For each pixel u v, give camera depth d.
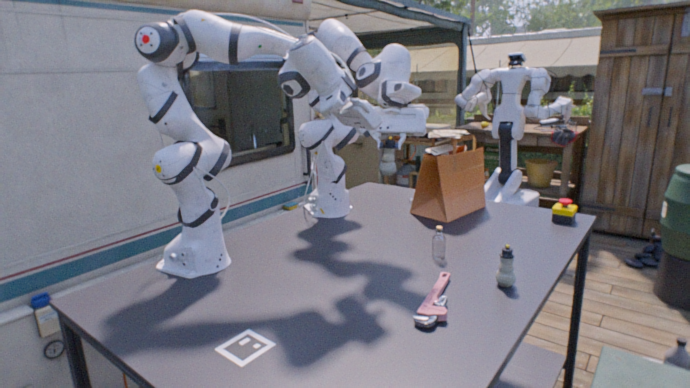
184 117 1.212
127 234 1.900
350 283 1.180
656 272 2.974
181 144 1.190
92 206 1.768
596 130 3.490
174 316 1.050
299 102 2.657
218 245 1.290
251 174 2.424
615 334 2.310
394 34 5.014
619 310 2.533
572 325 1.728
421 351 0.882
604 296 2.691
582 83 8.168
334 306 1.066
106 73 1.746
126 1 1.765
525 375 1.699
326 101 1.090
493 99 9.260
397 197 1.975
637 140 3.336
